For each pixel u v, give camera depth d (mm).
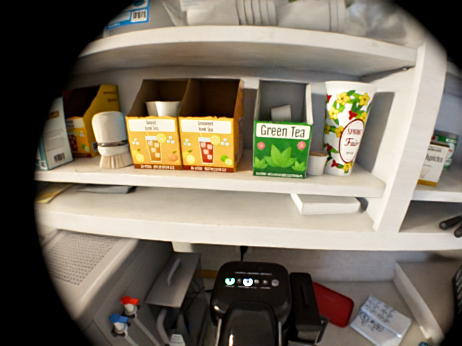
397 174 364
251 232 423
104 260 379
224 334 357
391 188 377
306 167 407
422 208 534
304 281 540
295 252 838
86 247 405
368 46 293
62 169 406
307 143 387
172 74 555
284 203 521
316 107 592
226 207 486
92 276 338
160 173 406
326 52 326
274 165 408
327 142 435
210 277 887
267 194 565
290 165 407
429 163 410
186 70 551
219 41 297
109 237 447
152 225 419
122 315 363
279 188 402
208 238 431
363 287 876
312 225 434
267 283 484
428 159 408
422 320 678
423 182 429
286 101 501
